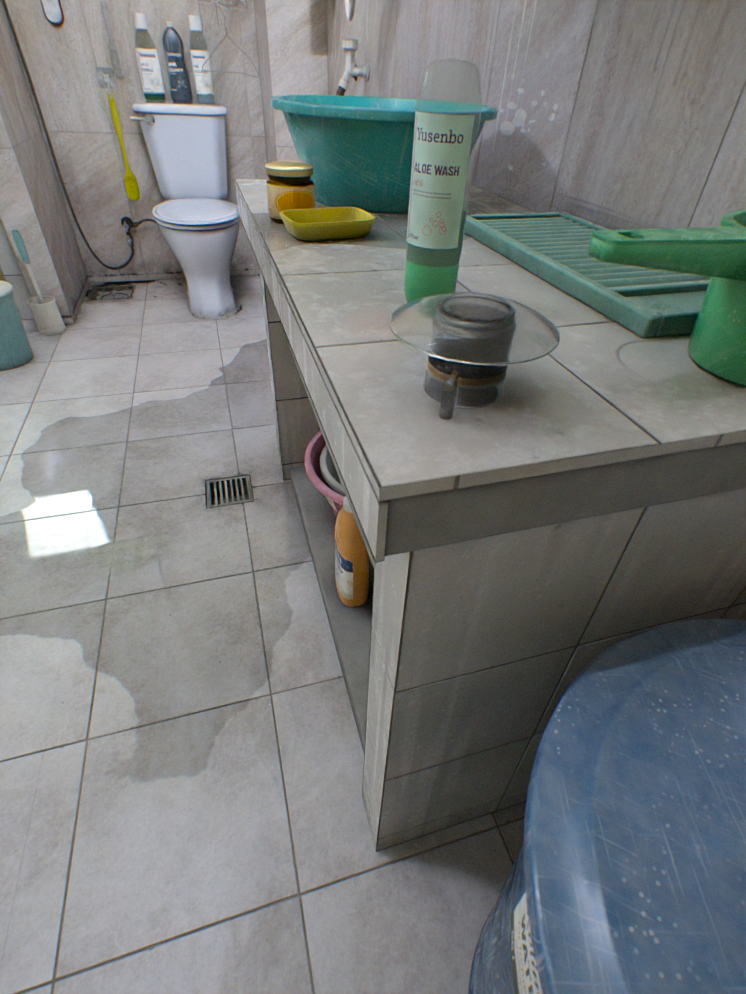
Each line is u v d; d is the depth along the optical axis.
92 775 0.840
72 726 0.900
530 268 0.631
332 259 0.647
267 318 1.155
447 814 0.760
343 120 0.756
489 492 0.334
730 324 0.402
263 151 2.497
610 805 0.326
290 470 1.417
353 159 0.797
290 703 0.947
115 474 1.443
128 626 1.061
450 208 0.458
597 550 0.429
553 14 0.808
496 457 0.327
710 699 0.383
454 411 0.369
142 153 2.372
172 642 1.036
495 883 0.750
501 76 0.962
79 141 2.285
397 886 0.742
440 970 0.676
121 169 2.387
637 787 0.334
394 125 0.751
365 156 0.789
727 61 0.564
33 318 2.238
